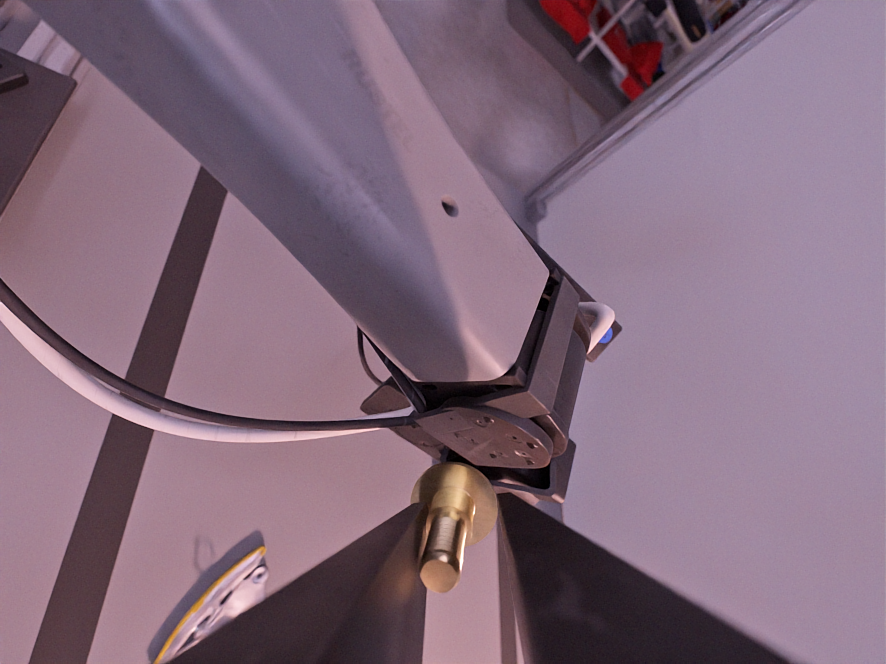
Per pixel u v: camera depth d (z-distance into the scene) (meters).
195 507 0.306
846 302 0.344
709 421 0.428
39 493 0.254
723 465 0.407
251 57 0.057
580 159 0.662
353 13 0.075
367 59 0.077
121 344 0.305
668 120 0.555
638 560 0.469
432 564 0.085
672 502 0.447
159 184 0.357
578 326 0.137
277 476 0.351
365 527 0.389
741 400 0.404
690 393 0.453
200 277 0.357
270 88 0.060
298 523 0.350
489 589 0.463
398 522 0.091
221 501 0.318
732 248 0.442
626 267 0.572
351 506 0.386
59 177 0.309
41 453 0.260
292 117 0.062
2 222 0.280
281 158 0.065
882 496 0.302
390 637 0.061
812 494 0.340
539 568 0.052
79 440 0.274
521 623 0.059
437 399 0.136
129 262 0.324
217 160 0.073
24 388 0.263
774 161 0.420
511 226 0.110
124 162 0.343
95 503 0.270
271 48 0.060
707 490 0.416
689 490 0.433
